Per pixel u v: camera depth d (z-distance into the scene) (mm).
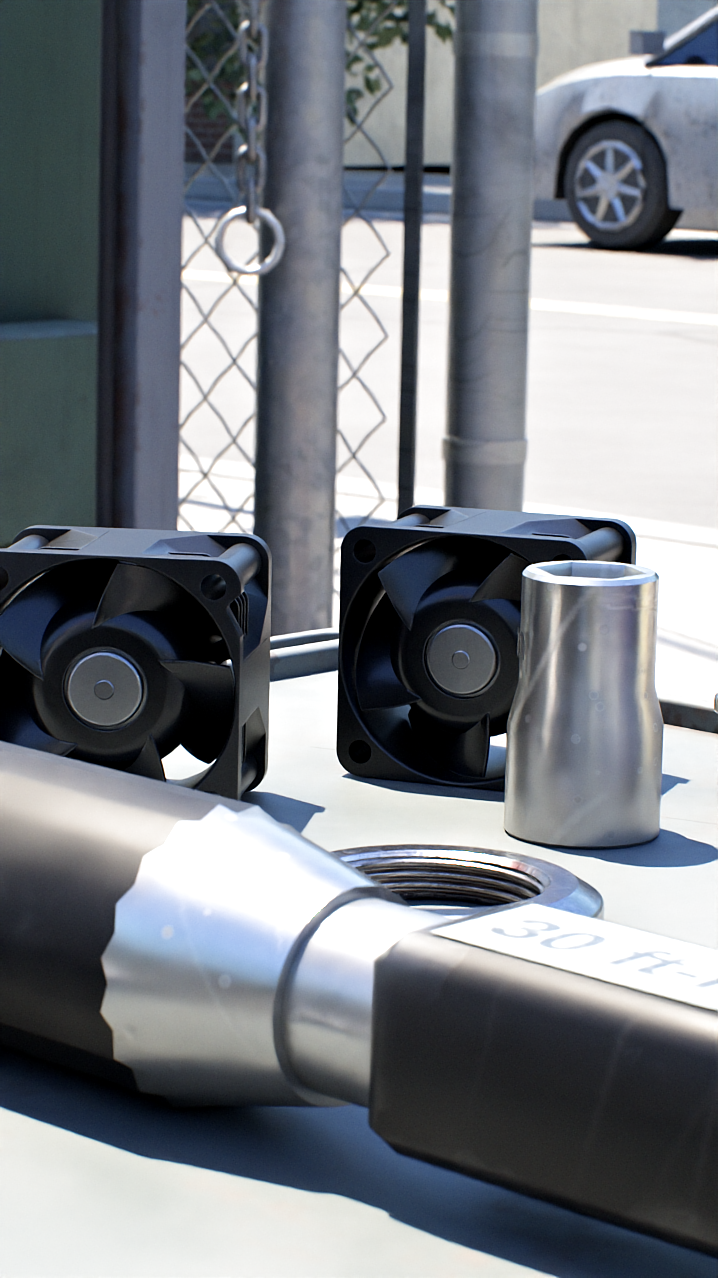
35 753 376
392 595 513
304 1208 324
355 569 514
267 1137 345
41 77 2852
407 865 442
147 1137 344
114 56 2594
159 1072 342
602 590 469
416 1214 323
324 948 330
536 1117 307
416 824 488
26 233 2866
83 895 343
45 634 482
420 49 2881
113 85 2598
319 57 2767
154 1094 351
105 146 2605
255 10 2738
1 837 356
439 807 500
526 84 2870
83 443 2814
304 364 2813
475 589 509
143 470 2656
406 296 2927
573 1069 303
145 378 2643
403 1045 318
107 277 2624
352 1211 323
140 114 2601
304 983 329
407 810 497
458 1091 313
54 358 2777
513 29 2852
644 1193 299
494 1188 331
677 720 565
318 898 334
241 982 332
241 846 342
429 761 522
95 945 341
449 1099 314
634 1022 299
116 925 340
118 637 479
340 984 326
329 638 616
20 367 2750
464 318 2903
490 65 2856
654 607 475
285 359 2813
